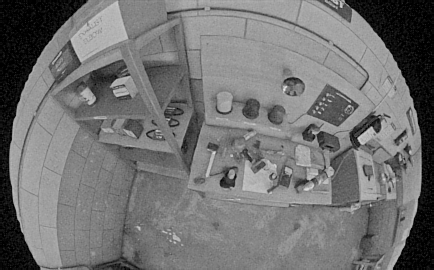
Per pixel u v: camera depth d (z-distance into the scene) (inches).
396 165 27.69
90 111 21.89
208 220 60.53
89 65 8.80
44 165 13.59
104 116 21.10
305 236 55.94
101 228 39.39
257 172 34.26
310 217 59.56
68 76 10.06
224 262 53.07
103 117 21.39
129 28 7.64
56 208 17.28
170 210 61.74
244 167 34.73
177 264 52.03
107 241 41.76
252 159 32.58
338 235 53.40
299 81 15.75
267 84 22.05
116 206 51.89
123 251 51.82
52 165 17.04
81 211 29.26
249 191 32.64
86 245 27.70
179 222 59.86
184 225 59.44
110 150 43.18
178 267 51.43
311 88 19.18
